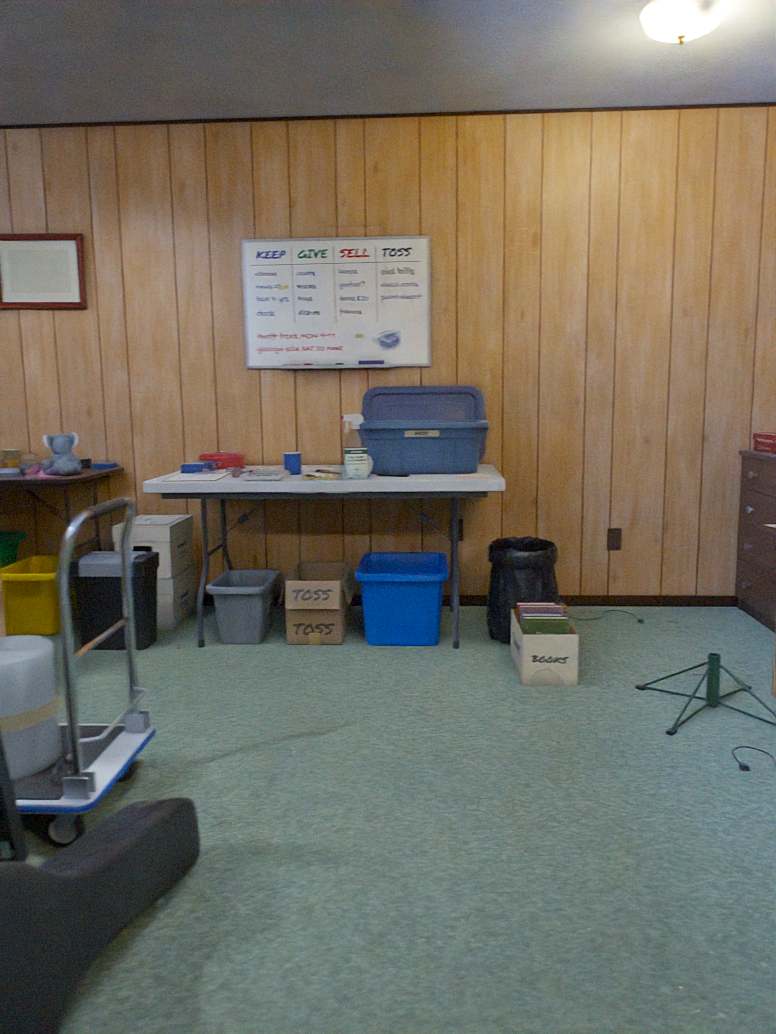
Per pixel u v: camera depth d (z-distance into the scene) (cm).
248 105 362.1
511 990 145.2
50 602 362.5
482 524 402.1
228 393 398.8
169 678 308.1
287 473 342.7
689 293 380.6
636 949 155.5
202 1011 141.1
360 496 329.3
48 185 388.2
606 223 377.8
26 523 414.1
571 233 379.3
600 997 143.3
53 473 357.7
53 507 378.0
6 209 390.9
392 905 169.7
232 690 294.8
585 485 396.6
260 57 310.9
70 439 363.5
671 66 324.0
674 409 389.0
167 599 369.4
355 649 340.6
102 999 144.2
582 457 394.7
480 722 263.6
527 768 230.9
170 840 170.9
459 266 384.1
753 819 202.1
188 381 398.9
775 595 348.7
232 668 318.6
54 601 364.3
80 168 386.3
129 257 391.4
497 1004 141.9
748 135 369.0
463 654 332.5
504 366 390.0
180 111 368.7
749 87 347.4
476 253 382.8
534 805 210.2
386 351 390.8
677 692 280.1
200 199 385.6
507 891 174.1
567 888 174.9
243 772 230.5
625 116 370.4
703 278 379.3
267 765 234.7
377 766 233.2
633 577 402.3
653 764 232.5
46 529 414.0
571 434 393.3
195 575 402.9
